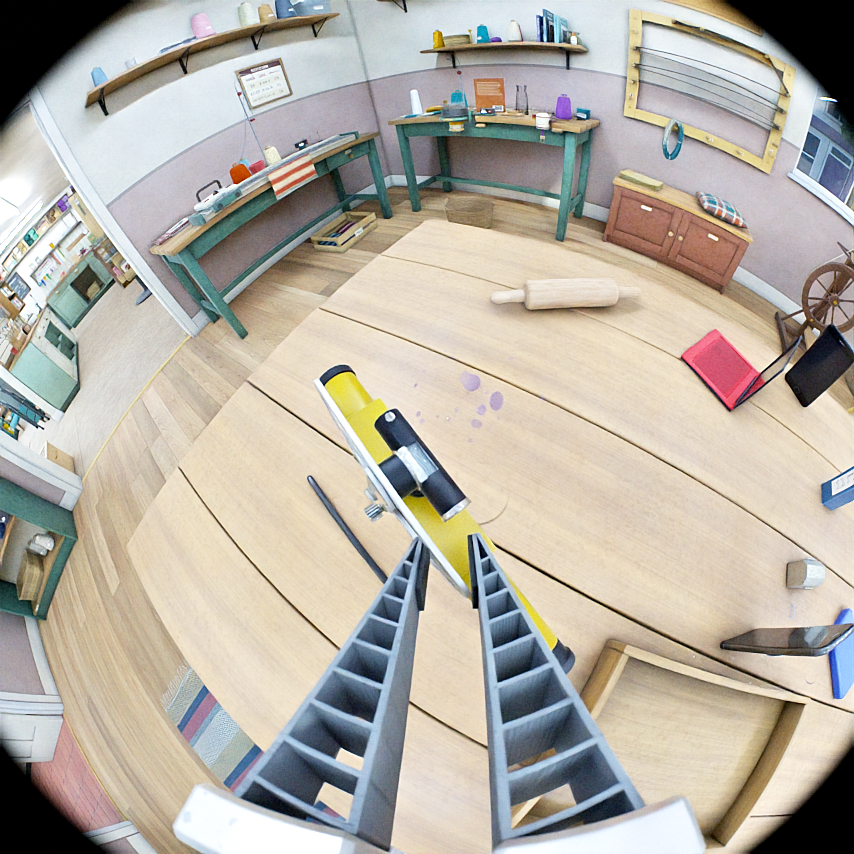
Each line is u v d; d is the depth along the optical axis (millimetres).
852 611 116
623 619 225
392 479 108
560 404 338
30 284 2276
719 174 967
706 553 232
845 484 165
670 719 160
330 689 52
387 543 294
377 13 941
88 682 747
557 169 1686
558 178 1745
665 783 122
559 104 1027
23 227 1545
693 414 304
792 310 1173
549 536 275
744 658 166
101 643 875
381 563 286
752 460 261
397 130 1543
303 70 1182
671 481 275
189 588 291
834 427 238
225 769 616
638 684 187
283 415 387
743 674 158
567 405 335
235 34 604
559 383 350
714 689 159
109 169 739
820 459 229
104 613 959
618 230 1536
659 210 1252
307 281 1852
